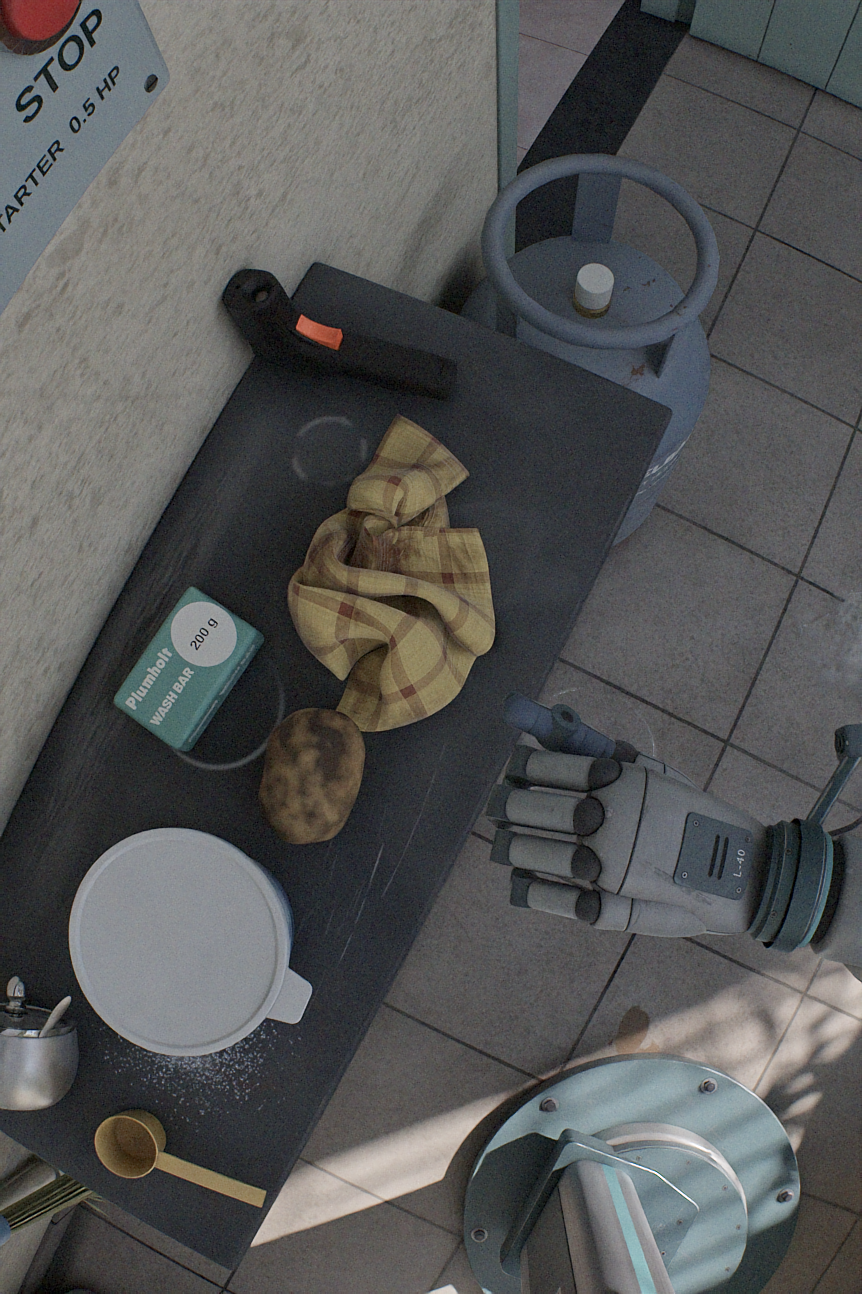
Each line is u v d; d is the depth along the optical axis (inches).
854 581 57.71
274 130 21.83
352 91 24.25
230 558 27.09
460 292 45.00
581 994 55.78
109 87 11.11
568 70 64.27
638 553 58.95
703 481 59.24
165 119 17.64
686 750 57.20
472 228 41.47
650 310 37.72
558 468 26.73
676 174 62.36
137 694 25.43
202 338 24.47
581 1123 52.93
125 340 21.07
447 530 26.39
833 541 58.13
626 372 37.69
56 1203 36.42
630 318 37.38
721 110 62.94
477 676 26.15
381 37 23.79
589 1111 52.99
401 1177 55.03
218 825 26.14
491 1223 52.45
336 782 24.23
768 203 61.59
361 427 27.32
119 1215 55.81
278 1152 24.83
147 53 11.36
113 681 26.89
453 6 26.62
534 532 26.54
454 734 25.99
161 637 25.59
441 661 25.29
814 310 60.26
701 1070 52.80
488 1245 52.26
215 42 17.46
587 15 65.01
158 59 11.66
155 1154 24.94
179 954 21.70
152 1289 54.95
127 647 26.99
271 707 26.45
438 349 27.47
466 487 26.85
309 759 24.02
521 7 65.53
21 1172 42.37
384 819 25.83
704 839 16.71
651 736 57.47
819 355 59.80
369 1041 56.32
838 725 56.65
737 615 58.00
